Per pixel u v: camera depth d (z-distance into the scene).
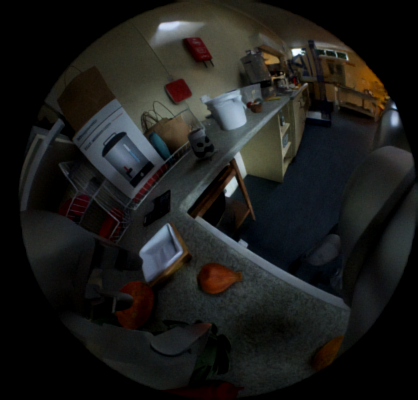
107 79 0.214
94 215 0.474
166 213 0.333
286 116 0.902
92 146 0.241
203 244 0.222
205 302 0.147
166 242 0.234
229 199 1.057
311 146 1.374
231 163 0.587
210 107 0.456
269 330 0.083
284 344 0.055
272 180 1.341
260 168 1.324
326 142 1.272
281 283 0.126
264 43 0.562
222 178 0.595
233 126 0.525
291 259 0.765
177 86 0.545
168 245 0.224
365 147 0.770
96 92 0.148
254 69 0.689
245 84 0.986
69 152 0.174
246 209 0.918
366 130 0.834
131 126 0.334
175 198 0.362
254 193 1.345
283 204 1.098
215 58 0.593
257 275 0.148
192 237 0.243
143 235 0.322
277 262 0.807
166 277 0.188
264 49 0.776
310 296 0.093
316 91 2.560
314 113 1.658
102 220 0.495
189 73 0.561
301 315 0.078
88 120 0.183
